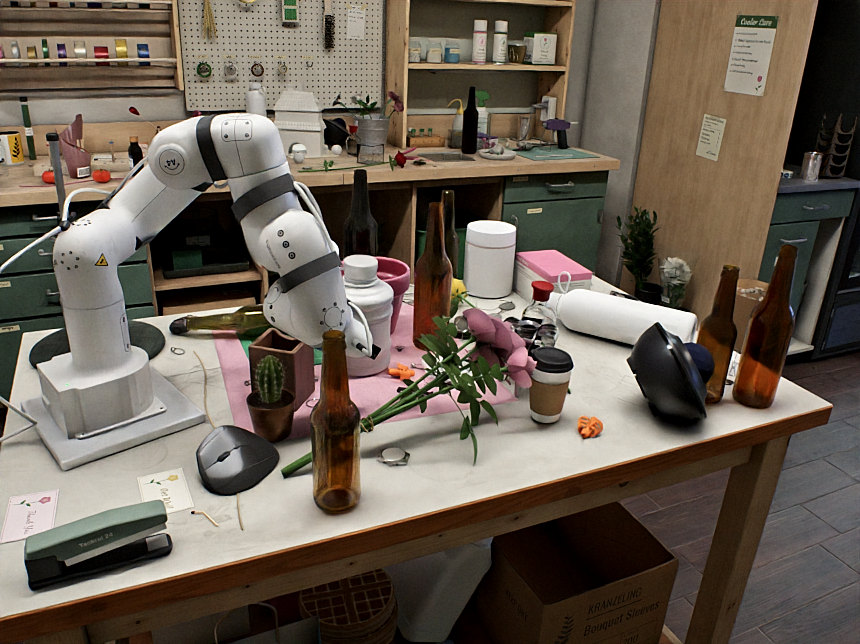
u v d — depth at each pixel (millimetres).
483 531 1003
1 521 811
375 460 961
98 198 2307
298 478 916
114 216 969
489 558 1384
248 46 2931
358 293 1128
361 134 2993
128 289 2513
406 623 1398
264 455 925
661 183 3333
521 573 1616
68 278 906
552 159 3061
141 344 1238
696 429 1065
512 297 1553
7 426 998
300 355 1054
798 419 1122
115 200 1000
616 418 1087
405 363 1235
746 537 1261
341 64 3119
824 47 3025
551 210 3143
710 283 3133
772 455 1193
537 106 3565
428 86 3346
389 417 969
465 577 1376
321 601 1252
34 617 694
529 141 3526
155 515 751
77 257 893
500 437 1026
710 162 3038
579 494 965
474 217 3201
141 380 994
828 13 2983
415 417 1068
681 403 1019
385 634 1243
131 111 2653
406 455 971
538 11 3428
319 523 836
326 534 818
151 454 951
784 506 2308
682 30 3076
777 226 2854
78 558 733
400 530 853
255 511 851
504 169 2902
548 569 1631
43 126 2738
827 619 1853
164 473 912
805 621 1846
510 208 3050
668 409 1038
